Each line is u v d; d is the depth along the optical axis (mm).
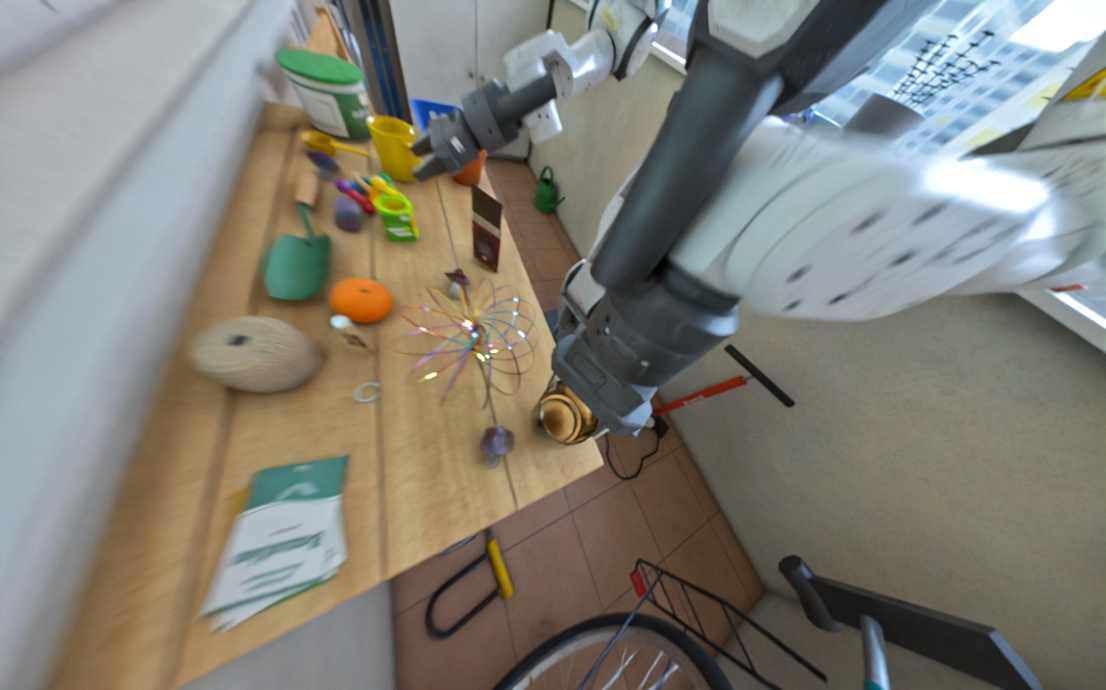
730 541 1031
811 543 805
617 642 767
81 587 182
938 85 478
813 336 710
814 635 757
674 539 972
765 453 886
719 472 1070
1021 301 441
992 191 72
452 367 352
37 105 265
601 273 135
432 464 284
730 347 765
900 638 401
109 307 199
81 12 358
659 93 1006
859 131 524
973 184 70
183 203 266
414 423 301
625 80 1147
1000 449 484
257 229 378
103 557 191
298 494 237
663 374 164
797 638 769
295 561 215
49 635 166
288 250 360
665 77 970
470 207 562
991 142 190
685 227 124
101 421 175
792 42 255
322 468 252
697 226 117
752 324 849
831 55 255
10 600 129
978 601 536
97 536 195
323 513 235
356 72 513
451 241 489
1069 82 164
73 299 194
